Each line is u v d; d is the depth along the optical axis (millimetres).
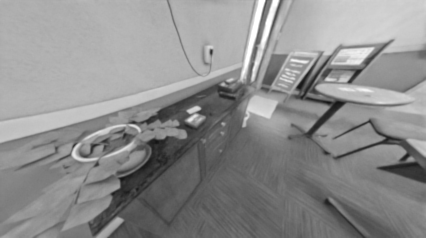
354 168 1375
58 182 280
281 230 906
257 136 1693
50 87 422
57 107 446
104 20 450
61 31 402
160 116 694
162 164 445
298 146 1574
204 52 888
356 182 1253
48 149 328
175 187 644
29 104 412
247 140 1616
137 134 386
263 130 1811
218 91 1061
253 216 949
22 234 226
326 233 931
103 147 370
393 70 2222
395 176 1354
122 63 520
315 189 1153
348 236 941
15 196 484
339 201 1101
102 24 450
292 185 1159
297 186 1157
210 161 982
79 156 334
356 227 932
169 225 778
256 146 1533
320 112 2331
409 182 1321
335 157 1454
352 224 942
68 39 413
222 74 1252
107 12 451
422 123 2121
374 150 1610
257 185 1133
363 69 2210
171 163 458
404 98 1102
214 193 1057
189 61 806
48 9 382
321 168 1335
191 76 876
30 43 380
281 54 2821
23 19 367
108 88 516
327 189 1166
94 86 484
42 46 391
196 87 974
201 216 931
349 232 958
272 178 1198
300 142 1637
